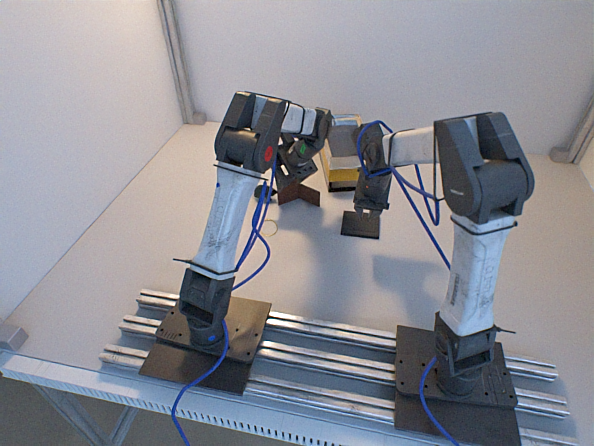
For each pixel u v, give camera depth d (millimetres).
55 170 906
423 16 1122
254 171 659
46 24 830
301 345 778
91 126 1002
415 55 1195
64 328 808
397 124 1351
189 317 702
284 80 1332
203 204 1116
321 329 771
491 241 510
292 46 1253
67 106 916
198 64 1358
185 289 673
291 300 862
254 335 744
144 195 1148
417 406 653
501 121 502
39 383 763
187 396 705
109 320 823
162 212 1089
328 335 767
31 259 872
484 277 537
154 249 981
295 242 999
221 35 1277
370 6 1133
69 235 977
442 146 503
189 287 671
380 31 1171
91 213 1045
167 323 764
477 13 1090
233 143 649
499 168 480
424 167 1256
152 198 1137
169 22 1243
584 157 1236
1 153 767
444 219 1065
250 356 711
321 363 717
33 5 793
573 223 1052
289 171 989
